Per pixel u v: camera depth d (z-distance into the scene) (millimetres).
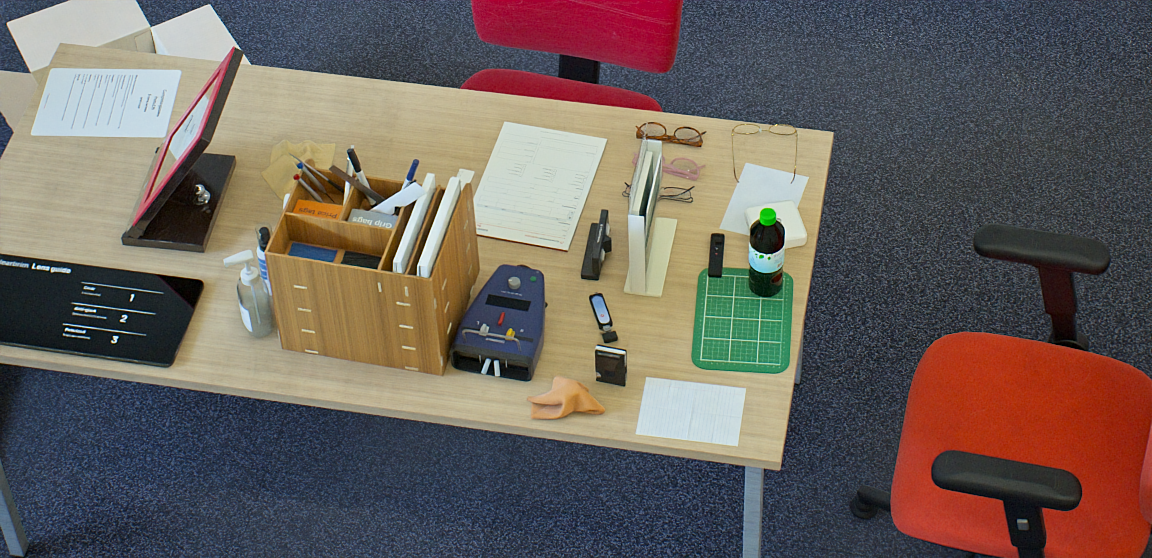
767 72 5766
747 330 4242
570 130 4624
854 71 5760
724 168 4539
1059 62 5765
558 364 4200
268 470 4937
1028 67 5755
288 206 4147
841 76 5749
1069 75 5731
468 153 4586
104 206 4509
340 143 4615
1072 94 5683
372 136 4626
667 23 4969
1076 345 4533
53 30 5462
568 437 4099
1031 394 4401
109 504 4885
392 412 4145
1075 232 5361
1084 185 5466
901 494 4285
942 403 4404
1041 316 5185
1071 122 5615
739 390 4147
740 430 4084
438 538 4803
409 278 4017
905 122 5629
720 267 4342
